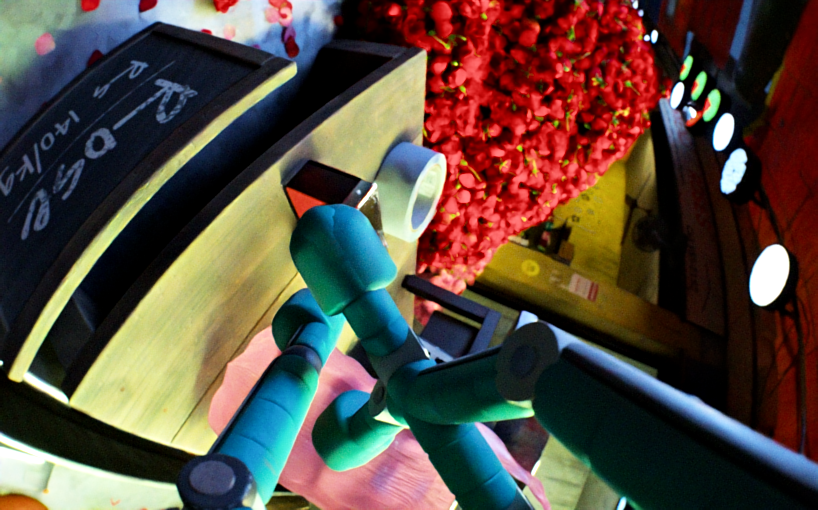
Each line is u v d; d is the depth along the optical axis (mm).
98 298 210
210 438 247
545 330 51
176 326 183
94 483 217
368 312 82
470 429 73
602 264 4667
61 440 155
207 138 130
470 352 544
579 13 391
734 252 1519
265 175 216
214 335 221
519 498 62
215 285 208
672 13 3839
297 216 264
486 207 640
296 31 311
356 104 279
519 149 542
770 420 744
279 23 286
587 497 2251
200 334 207
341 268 82
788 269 626
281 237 260
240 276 230
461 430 72
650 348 1509
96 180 106
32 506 110
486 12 365
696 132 1975
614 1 390
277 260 266
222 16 226
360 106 286
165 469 297
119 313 146
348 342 493
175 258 171
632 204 4031
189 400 211
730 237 1615
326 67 376
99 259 205
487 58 435
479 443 71
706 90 1639
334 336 112
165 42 160
